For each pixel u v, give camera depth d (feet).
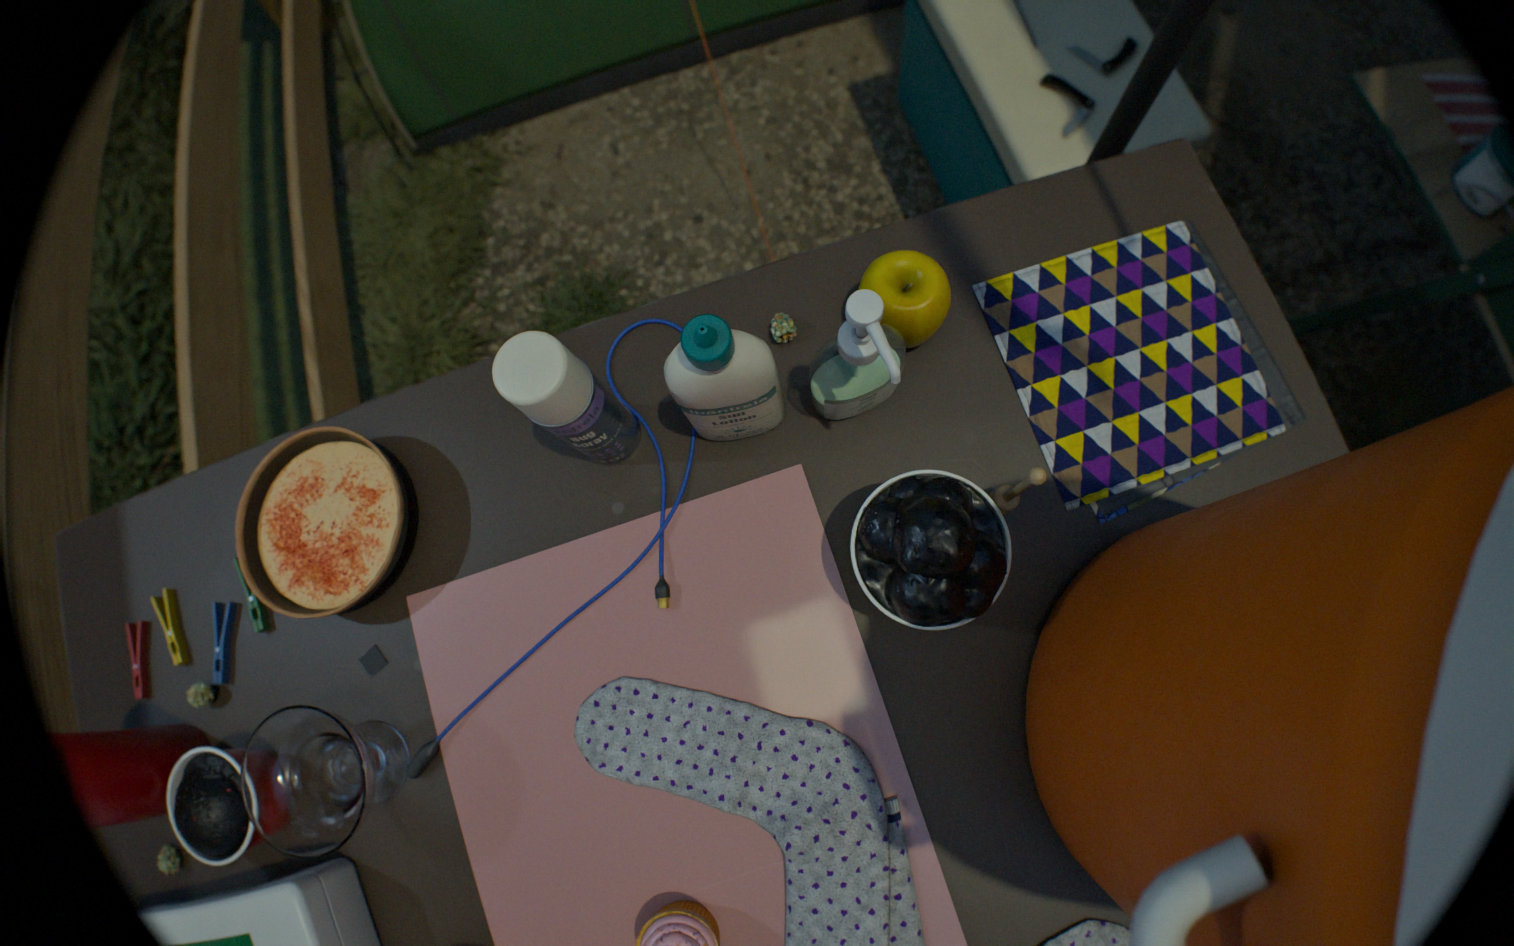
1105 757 1.134
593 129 5.540
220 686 1.819
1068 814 1.373
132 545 1.927
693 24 5.251
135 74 6.004
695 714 1.720
